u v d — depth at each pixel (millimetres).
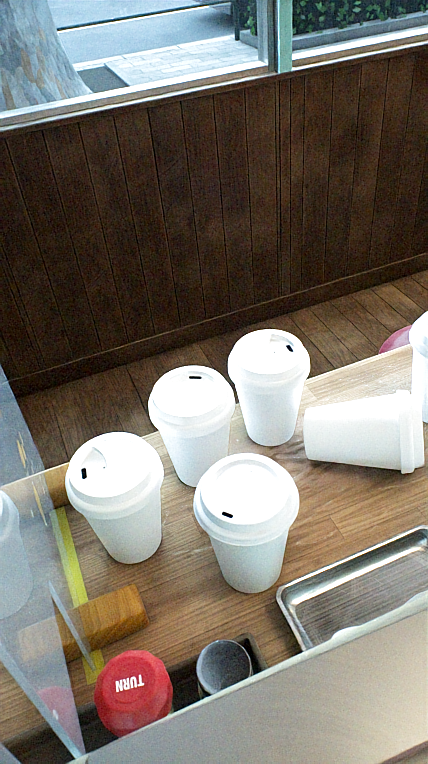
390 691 245
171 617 557
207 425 583
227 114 1841
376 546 573
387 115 2062
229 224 2081
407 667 252
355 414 634
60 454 1948
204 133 1849
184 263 2106
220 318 2313
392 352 819
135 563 603
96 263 1974
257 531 483
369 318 2370
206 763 231
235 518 483
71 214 1841
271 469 519
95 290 2033
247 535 481
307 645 523
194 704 492
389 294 2484
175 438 600
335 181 2144
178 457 629
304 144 2006
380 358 811
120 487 518
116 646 540
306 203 2153
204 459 626
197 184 1943
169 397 601
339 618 542
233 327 2367
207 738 238
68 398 2152
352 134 2054
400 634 263
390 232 2393
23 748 470
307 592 561
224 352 2280
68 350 2139
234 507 493
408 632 263
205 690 429
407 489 645
